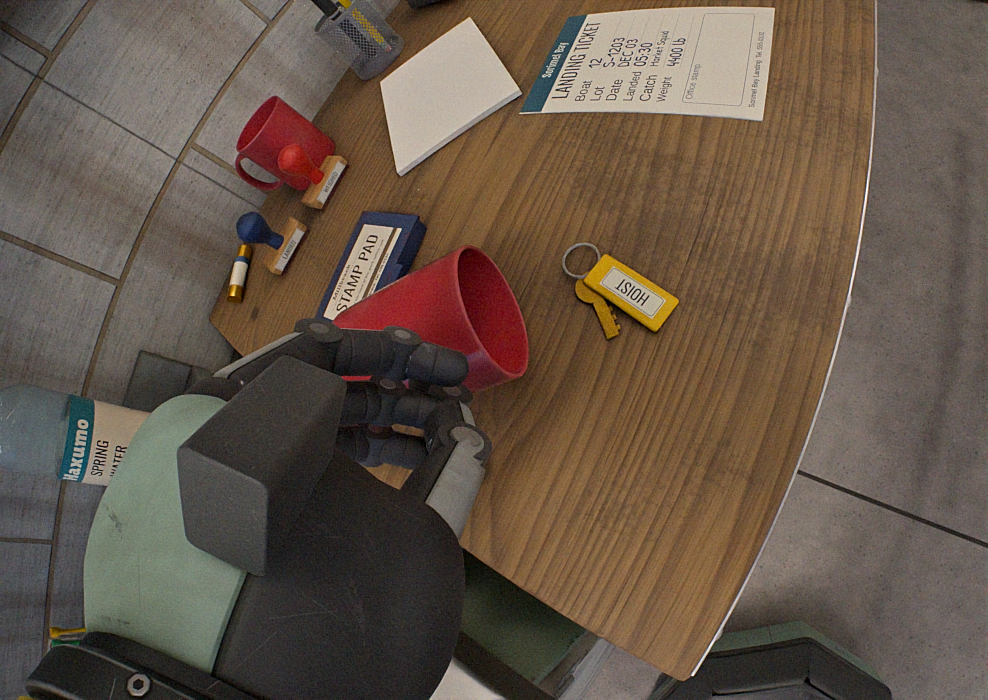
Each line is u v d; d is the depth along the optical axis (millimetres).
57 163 299
